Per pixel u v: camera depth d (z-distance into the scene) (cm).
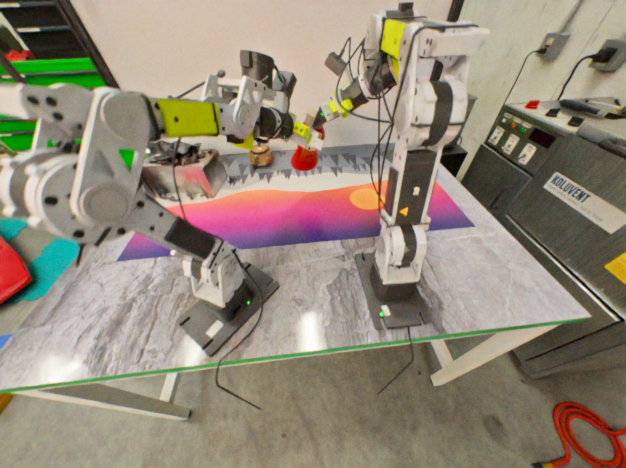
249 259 62.4
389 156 100.9
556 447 94.5
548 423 99.8
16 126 194.9
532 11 141.8
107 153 20.6
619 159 70.2
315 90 91.4
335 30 78.8
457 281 55.8
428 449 95.1
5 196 19.4
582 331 82.8
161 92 86.5
